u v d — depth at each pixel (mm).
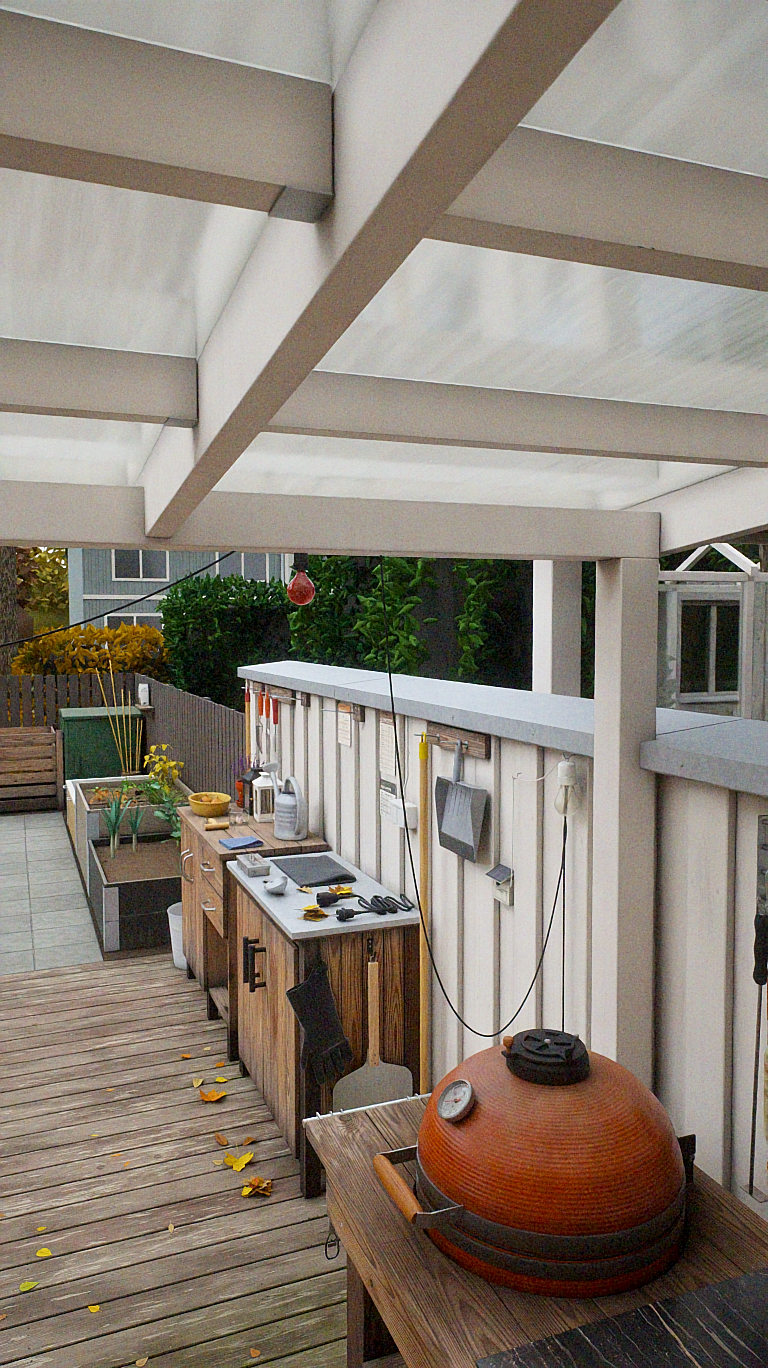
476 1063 1592
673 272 805
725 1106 1863
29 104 583
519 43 449
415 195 574
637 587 1973
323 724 4242
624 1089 1507
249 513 1665
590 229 732
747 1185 1711
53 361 1070
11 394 1056
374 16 581
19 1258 2785
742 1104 1843
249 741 5190
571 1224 1347
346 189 635
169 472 1346
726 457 1425
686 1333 1275
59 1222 2947
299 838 4140
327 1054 3029
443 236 727
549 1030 1602
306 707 4461
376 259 653
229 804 4977
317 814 4288
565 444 1321
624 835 1998
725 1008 1849
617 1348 1248
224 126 626
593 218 733
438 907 3136
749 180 785
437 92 502
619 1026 2021
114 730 9518
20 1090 3772
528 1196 1363
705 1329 1282
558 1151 1385
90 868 6261
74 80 591
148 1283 2675
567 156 721
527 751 2524
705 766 1813
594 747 2064
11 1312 2567
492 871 2691
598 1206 1354
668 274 809
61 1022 4405
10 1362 2408
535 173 712
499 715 2586
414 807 3221
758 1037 1671
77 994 4734
